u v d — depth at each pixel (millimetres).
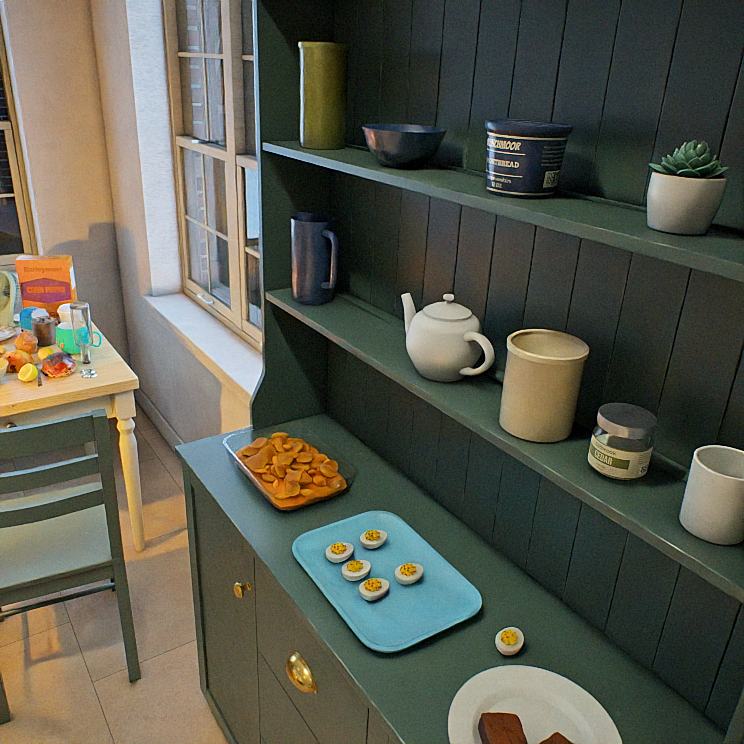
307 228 1519
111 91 3151
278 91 1509
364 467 1666
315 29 1504
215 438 1763
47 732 1991
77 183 3407
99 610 2433
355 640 1167
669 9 889
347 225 1638
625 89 964
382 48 1396
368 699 1064
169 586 2557
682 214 793
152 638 2327
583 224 849
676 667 1087
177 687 2151
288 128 1553
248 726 1733
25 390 2294
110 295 3699
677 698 1086
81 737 1981
